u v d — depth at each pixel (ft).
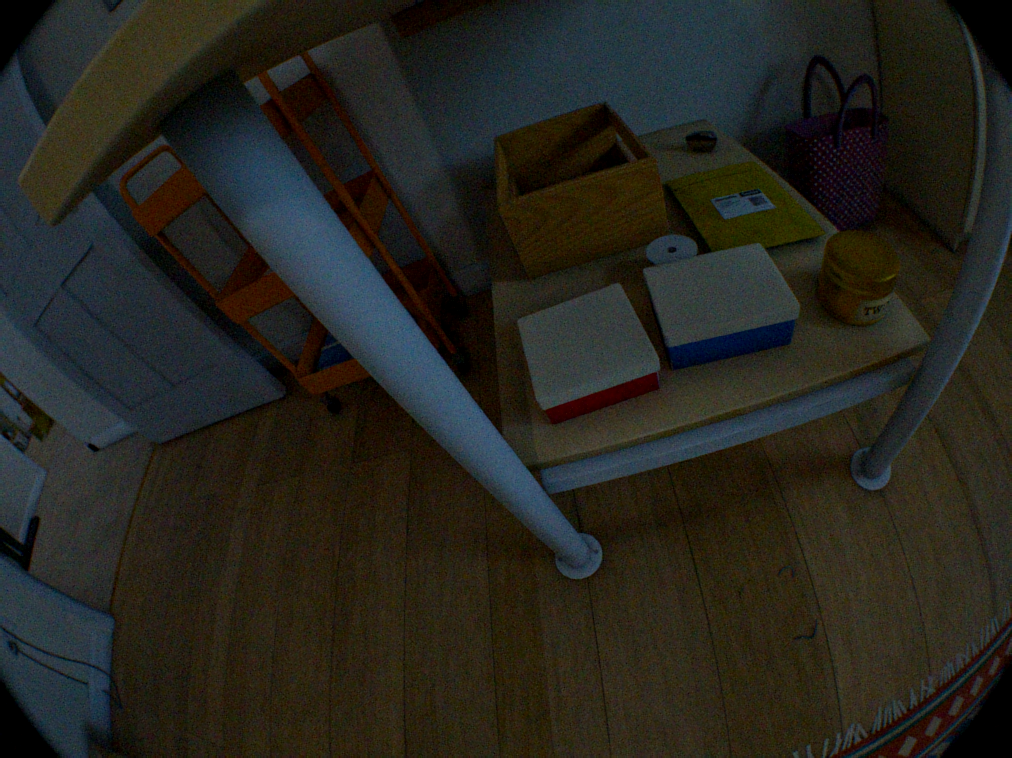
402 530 3.033
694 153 2.768
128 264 3.004
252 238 0.673
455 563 2.730
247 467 4.157
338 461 3.701
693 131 2.978
